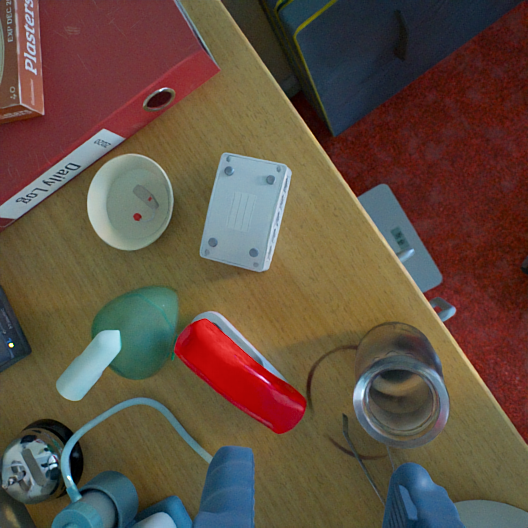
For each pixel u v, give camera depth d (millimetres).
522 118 1160
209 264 456
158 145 468
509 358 1173
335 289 426
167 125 465
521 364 1167
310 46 733
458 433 401
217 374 392
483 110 1182
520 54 1160
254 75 442
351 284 422
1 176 454
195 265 459
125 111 427
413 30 913
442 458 404
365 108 1184
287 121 435
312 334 431
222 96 450
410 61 1063
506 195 1171
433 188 1214
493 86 1176
